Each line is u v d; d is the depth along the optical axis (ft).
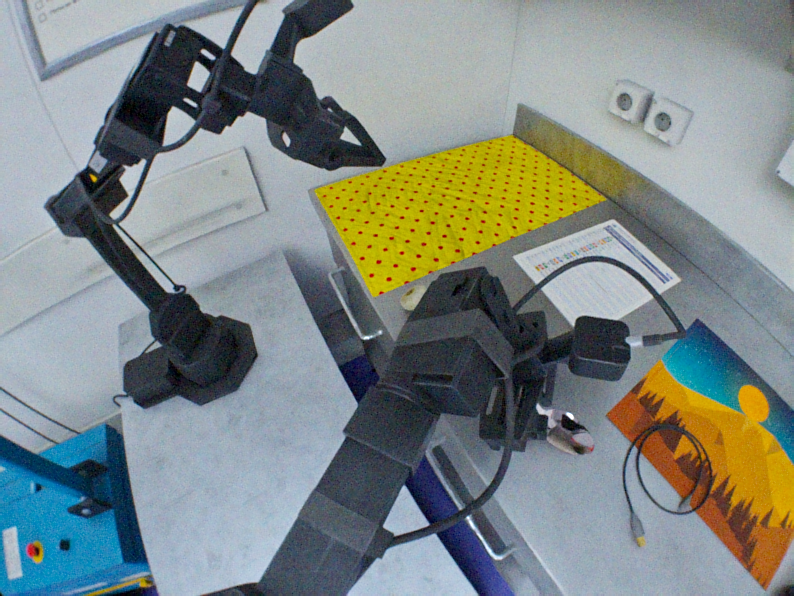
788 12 1.086
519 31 2.801
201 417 1.869
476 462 1.375
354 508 0.530
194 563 1.320
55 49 1.086
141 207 2.048
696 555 1.076
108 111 0.700
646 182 2.328
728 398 1.552
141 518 1.407
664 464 1.347
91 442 2.162
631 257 2.225
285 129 0.838
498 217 2.432
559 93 2.775
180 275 2.658
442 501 3.720
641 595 0.998
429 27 2.426
